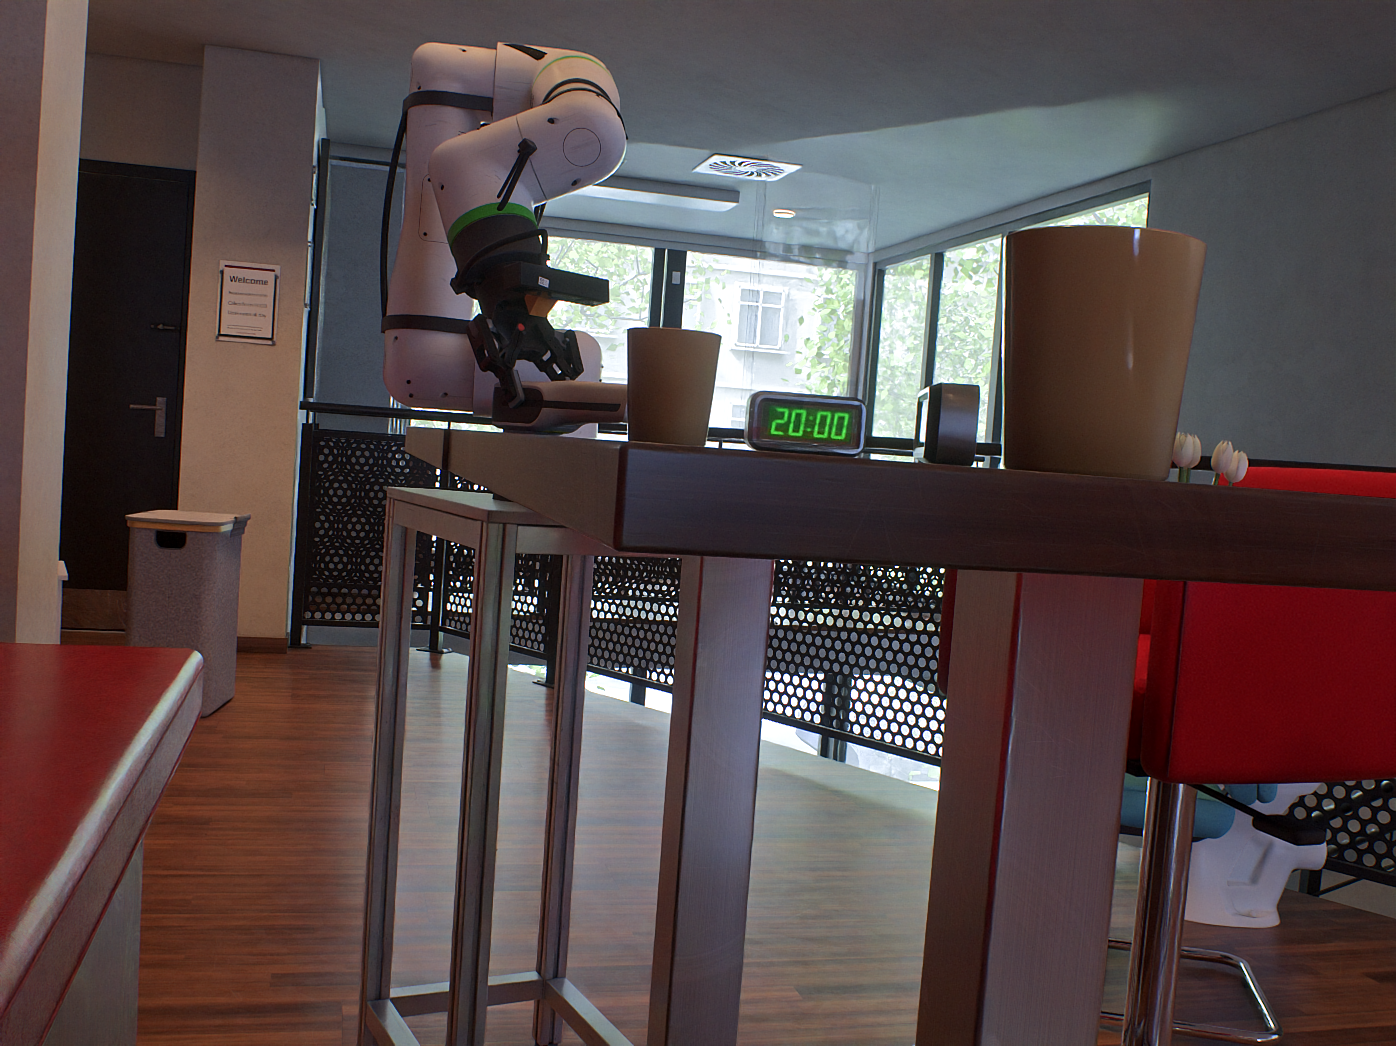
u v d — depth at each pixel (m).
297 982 2.486
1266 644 1.319
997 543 0.415
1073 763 0.752
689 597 1.402
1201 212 6.509
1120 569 0.427
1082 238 0.540
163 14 5.284
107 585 6.120
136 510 6.127
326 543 7.624
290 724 4.592
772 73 5.548
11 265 1.963
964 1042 0.764
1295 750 1.344
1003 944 0.750
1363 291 5.417
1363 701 1.367
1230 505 0.436
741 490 0.393
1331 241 5.614
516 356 1.450
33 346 2.011
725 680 1.383
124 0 5.128
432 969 2.599
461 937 1.708
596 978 2.617
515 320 1.478
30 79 1.950
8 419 1.979
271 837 3.339
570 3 4.831
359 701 5.062
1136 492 0.426
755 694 1.393
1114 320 0.540
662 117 6.441
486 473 0.734
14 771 1.188
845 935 2.956
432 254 1.872
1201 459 3.609
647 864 3.358
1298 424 5.759
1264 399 5.986
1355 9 4.253
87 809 1.112
